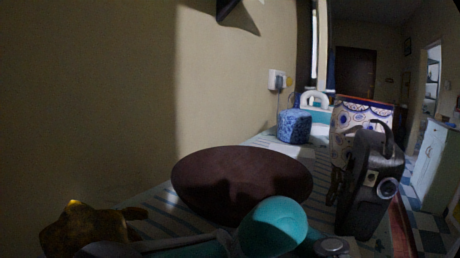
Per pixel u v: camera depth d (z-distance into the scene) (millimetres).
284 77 783
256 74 649
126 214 144
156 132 353
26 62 137
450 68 969
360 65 3605
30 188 162
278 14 733
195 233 182
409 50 2308
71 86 204
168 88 356
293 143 456
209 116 480
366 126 211
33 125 164
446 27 861
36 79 156
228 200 240
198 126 452
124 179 307
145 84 311
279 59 815
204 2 374
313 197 243
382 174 121
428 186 995
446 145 827
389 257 113
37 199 170
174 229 185
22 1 99
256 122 722
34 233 158
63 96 196
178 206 225
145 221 191
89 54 215
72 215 89
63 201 209
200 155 285
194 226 192
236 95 566
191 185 242
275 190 253
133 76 287
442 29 969
